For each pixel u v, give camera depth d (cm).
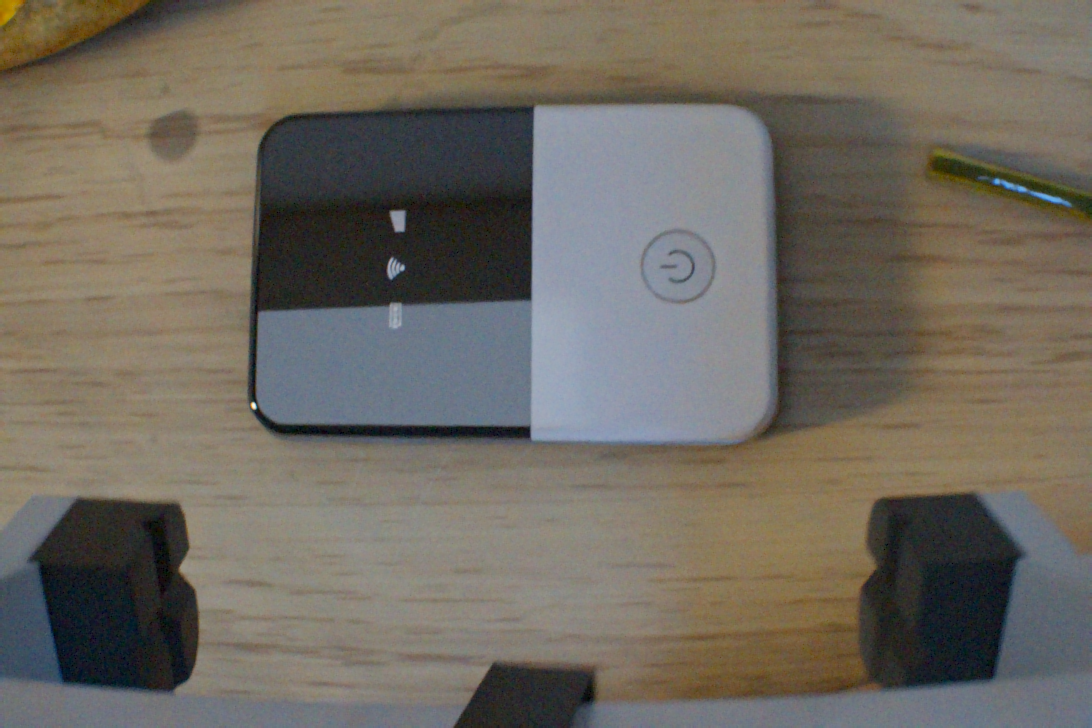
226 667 23.8
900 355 23.3
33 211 25.1
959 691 6.1
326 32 24.9
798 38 24.1
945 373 23.2
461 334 22.6
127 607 9.5
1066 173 23.3
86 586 9.5
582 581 23.4
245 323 24.5
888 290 23.4
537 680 6.2
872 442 23.2
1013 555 9.5
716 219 22.4
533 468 23.7
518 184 22.8
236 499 24.1
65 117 25.3
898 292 23.4
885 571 10.7
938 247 23.4
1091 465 22.7
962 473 23.0
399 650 23.6
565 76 24.4
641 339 22.3
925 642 9.7
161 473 24.3
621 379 22.3
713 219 22.4
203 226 24.7
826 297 23.5
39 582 9.4
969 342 23.2
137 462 24.4
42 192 25.2
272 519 24.0
